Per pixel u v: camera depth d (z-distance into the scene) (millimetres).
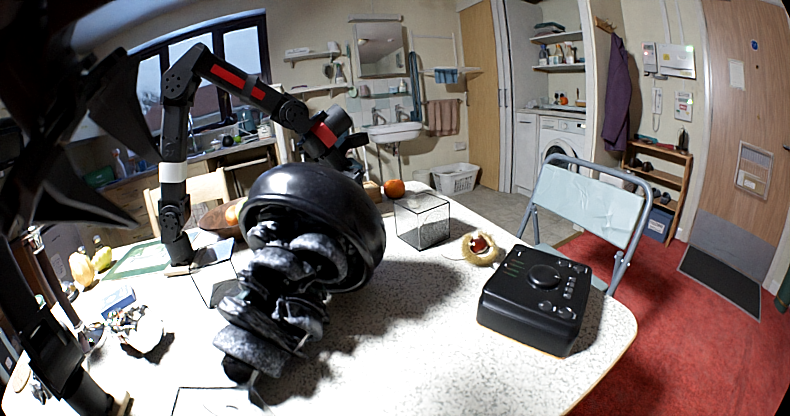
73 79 55
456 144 2926
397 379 231
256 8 1794
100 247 454
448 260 425
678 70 954
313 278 264
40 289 446
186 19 1562
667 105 1189
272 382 227
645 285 1020
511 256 318
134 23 1277
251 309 212
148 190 769
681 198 1088
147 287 378
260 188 281
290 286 273
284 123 467
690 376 413
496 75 2247
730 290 586
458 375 226
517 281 273
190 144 1966
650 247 1306
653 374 550
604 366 182
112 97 102
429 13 2354
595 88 1329
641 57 1273
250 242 269
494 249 394
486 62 2318
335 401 209
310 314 254
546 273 264
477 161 2909
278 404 201
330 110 515
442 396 206
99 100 98
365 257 286
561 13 1856
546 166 805
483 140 2715
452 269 401
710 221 951
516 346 245
